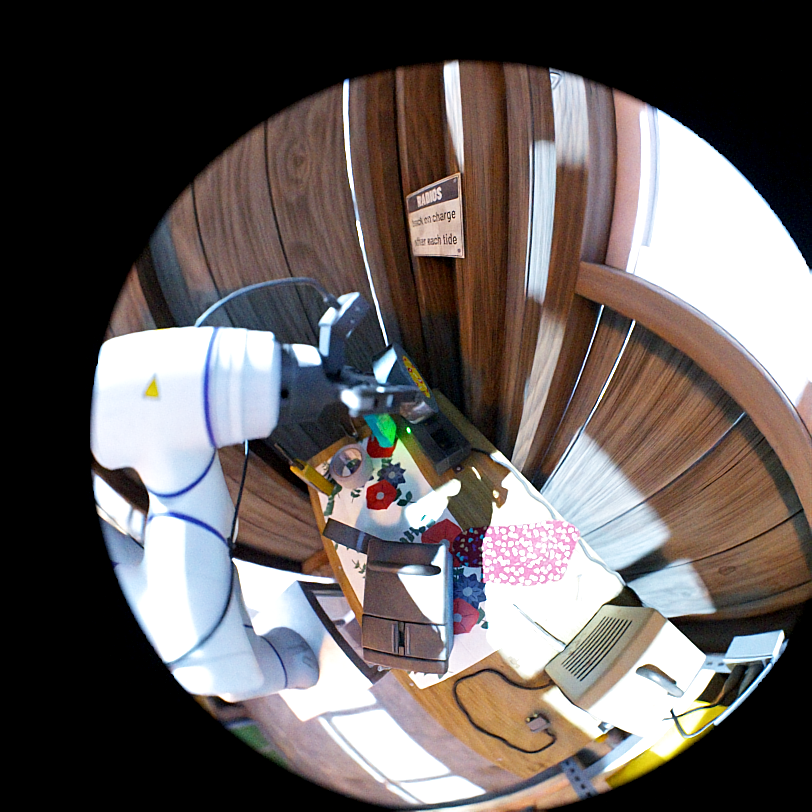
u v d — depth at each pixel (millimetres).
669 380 193
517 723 149
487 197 186
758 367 53
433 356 588
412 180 205
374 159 150
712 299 83
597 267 136
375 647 186
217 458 112
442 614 225
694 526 213
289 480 564
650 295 112
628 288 126
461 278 302
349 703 455
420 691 209
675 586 266
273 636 215
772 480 71
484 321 373
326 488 450
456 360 651
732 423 125
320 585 464
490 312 365
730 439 133
